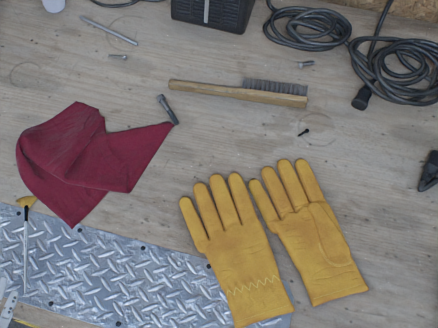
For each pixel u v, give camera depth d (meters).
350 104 0.967
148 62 1.023
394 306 0.790
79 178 0.889
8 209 0.876
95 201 0.879
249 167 0.908
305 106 0.952
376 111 0.959
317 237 0.827
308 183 0.877
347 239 0.842
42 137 0.934
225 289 0.788
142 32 1.060
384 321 0.780
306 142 0.930
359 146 0.924
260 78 1.000
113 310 0.793
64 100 0.983
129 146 0.925
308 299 0.797
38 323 0.787
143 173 0.906
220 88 0.962
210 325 0.780
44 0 1.061
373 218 0.859
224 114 0.962
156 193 0.887
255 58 1.023
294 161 0.912
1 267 0.828
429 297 0.796
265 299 0.771
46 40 1.055
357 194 0.880
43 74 1.013
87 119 0.950
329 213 0.847
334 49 1.031
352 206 0.870
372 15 1.072
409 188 0.883
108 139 0.929
